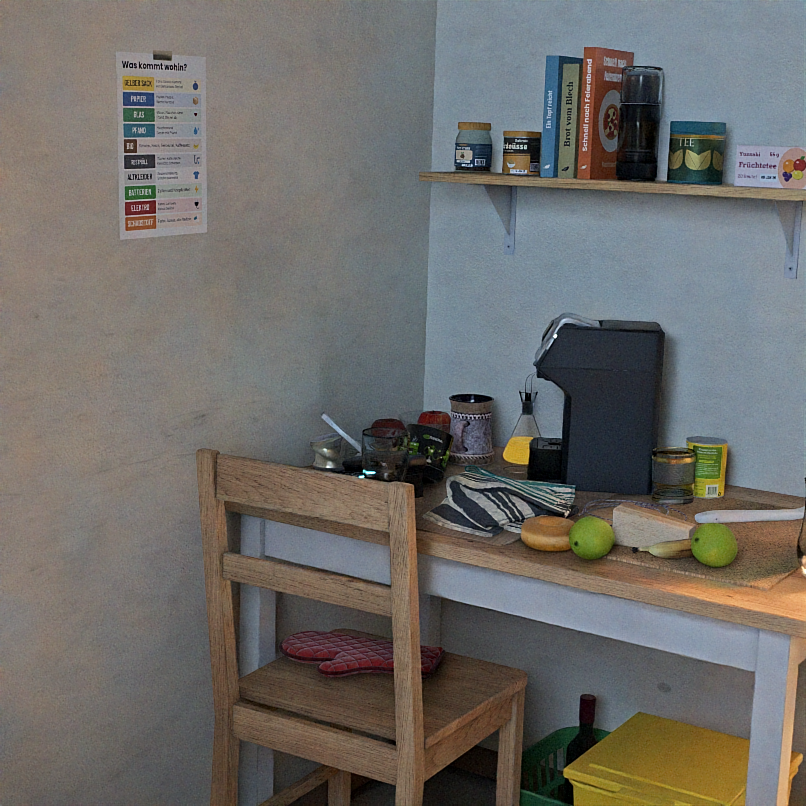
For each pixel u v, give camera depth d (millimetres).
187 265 2478
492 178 2761
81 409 2315
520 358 3012
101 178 2286
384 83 2889
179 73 2400
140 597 2488
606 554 2240
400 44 2917
